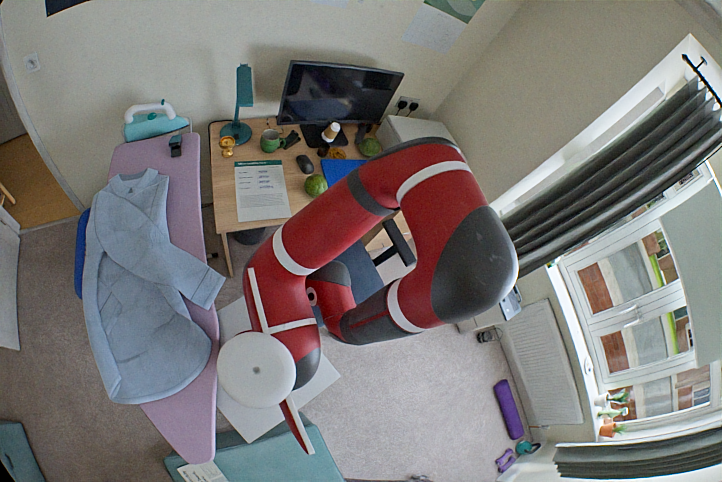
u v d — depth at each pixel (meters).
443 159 0.297
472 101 1.370
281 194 1.042
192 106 0.934
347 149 1.313
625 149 0.826
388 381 1.576
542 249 1.210
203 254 0.683
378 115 1.285
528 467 1.396
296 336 0.458
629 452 0.642
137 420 0.803
